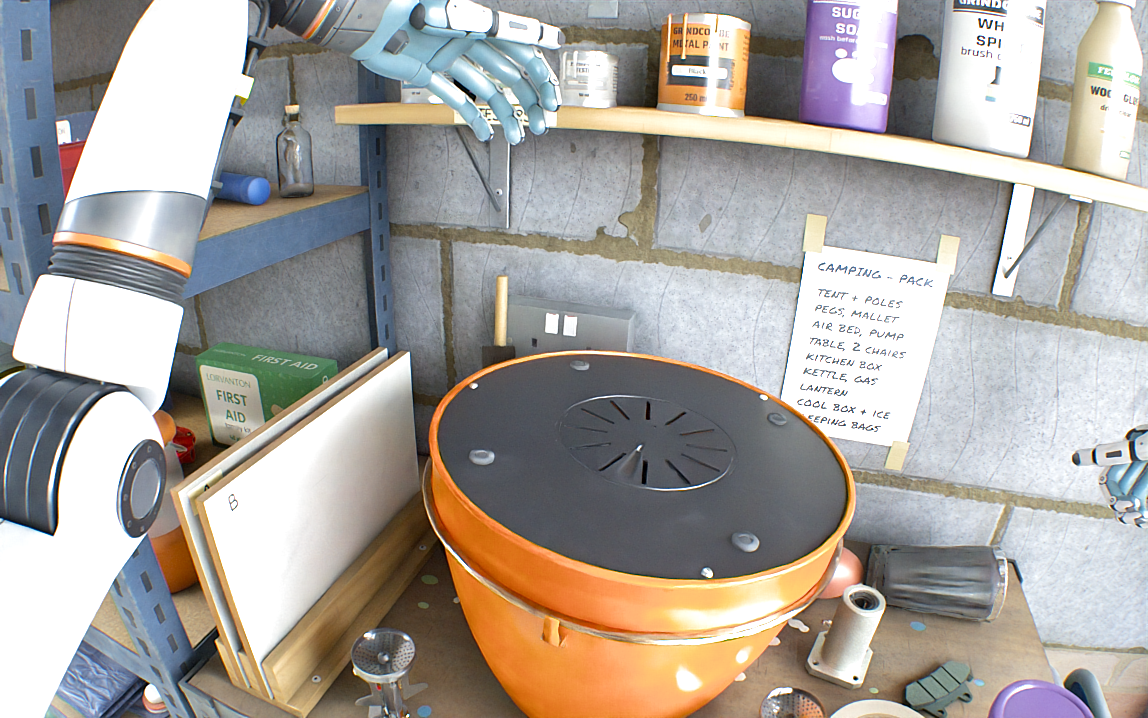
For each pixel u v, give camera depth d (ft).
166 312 0.933
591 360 1.834
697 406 1.638
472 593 1.293
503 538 1.115
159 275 0.924
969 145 1.428
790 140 1.456
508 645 1.272
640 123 1.556
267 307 2.862
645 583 1.021
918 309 1.968
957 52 1.373
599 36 1.979
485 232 2.376
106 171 0.852
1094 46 1.232
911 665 1.730
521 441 1.397
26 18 0.941
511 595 1.128
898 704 1.512
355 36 1.203
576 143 2.144
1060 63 1.530
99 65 2.683
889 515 2.277
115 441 0.806
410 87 1.856
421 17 1.218
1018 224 1.750
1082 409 1.881
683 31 1.530
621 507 1.214
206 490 1.374
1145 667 2.101
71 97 2.827
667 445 1.444
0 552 0.649
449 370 2.658
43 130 1.058
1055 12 1.475
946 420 2.075
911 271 1.933
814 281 2.054
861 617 1.610
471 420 1.455
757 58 1.854
